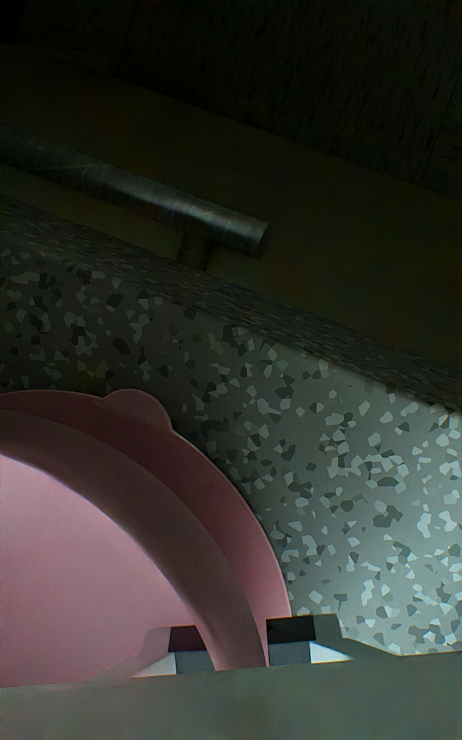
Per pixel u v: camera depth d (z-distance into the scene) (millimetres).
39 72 949
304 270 572
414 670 209
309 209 739
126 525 237
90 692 211
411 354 310
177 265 321
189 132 894
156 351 290
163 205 398
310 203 761
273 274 544
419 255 708
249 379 285
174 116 953
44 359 298
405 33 1154
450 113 1155
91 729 198
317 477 284
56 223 323
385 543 283
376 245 694
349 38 1169
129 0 1220
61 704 207
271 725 194
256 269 543
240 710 200
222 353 285
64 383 298
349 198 833
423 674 207
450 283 656
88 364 295
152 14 1216
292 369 282
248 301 309
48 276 294
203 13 1202
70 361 296
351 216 764
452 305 603
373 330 504
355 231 716
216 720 197
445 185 1168
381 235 732
